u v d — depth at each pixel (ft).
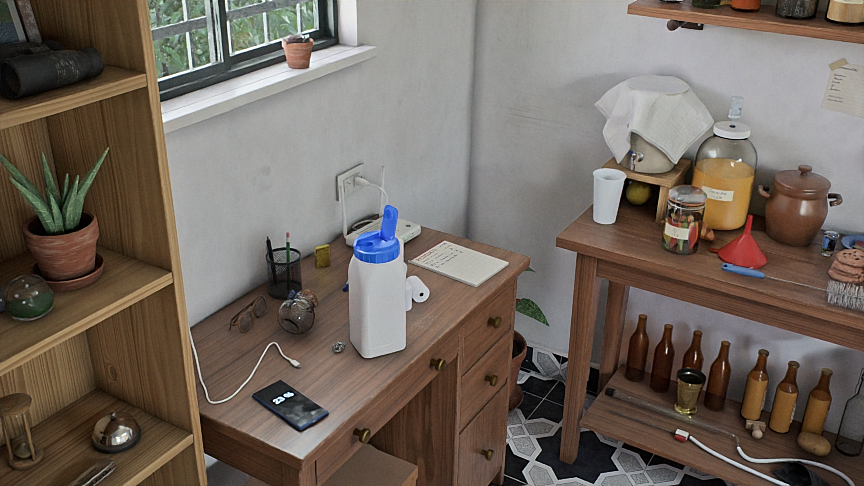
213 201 6.292
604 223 7.933
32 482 4.932
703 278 7.118
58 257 4.514
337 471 6.628
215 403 5.586
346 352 6.134
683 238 7.340
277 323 6.458
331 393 5.707
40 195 4.566
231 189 6.424
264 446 5.270
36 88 3.906
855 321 6.604
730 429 8.462
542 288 9.798
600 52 8.408
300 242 7.320
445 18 8.449
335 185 7.553
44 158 4.616
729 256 7.290
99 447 5.140
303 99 6.885
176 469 5.579
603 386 9.459
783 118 7.754
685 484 8.620
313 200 7.331
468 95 9.248
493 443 8.068
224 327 6.398
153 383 5.347
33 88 3.891
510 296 7.529
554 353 10.015
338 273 7.159
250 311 6.404
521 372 10.257
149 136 4.499
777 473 7.855
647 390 8.997
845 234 7.850
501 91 9.133
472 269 7.213
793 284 6.997
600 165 8.854
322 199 7.438
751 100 7.839
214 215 6.337
